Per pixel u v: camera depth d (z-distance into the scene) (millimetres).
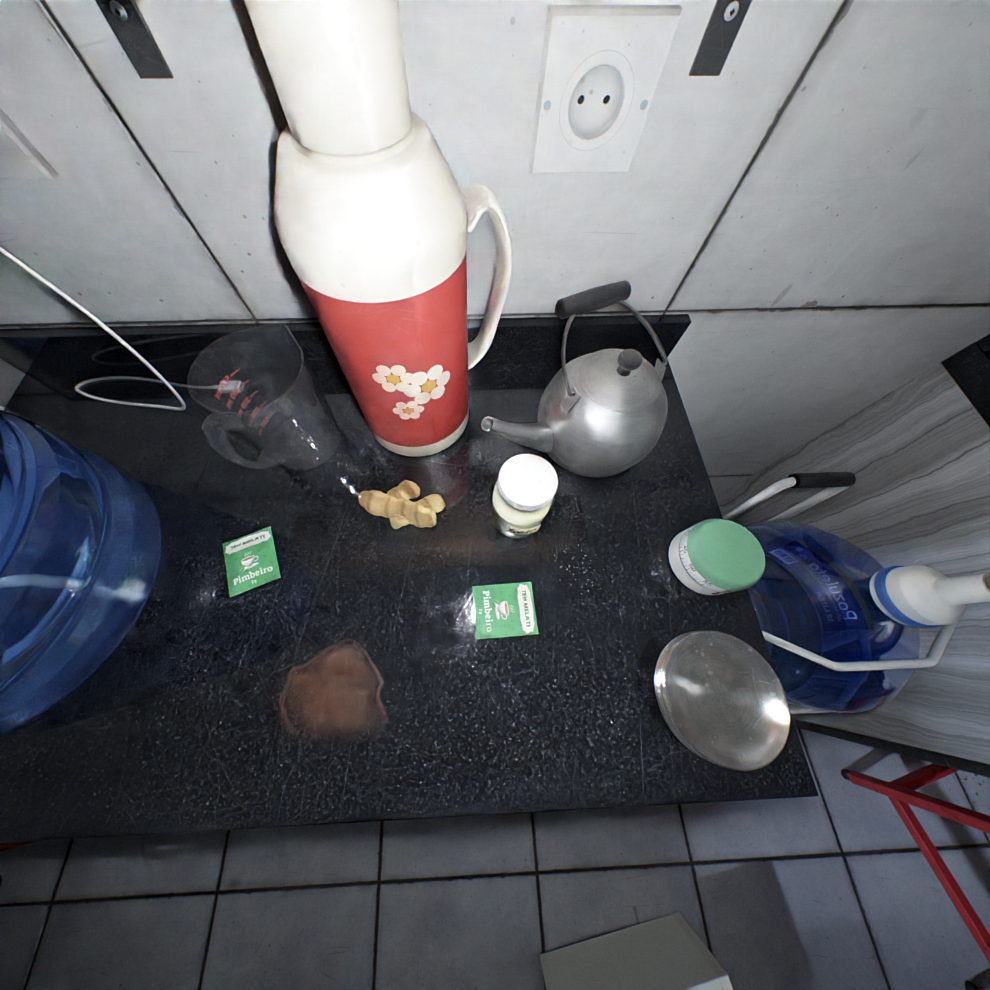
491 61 243
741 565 322
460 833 929
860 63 251
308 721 312
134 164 286
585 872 900
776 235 358
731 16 226
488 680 326
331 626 344
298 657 332
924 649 574
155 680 323
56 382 461
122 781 293
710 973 713
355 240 200
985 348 495
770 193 323
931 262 392
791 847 924
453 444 429
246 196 309
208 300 398
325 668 328
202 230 332
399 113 181
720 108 269
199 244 344
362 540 379
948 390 535
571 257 370
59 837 279
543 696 321
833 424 697
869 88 263
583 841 925
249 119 264
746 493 927
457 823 937
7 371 482
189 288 384
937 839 933
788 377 561
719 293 416
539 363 482
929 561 564
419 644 338
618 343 460
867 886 894
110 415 441
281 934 850
